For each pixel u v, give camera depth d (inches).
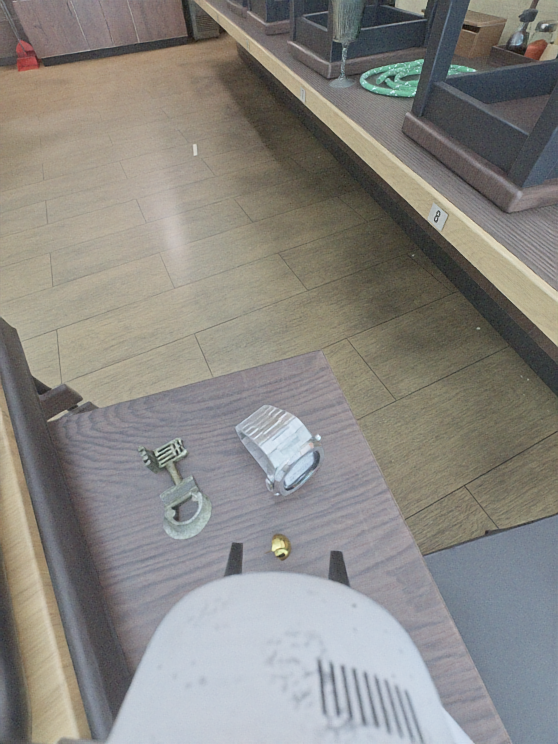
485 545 17.52
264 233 66.43
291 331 50.78
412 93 28.38
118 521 8.76
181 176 83.32
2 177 90.05
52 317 56.02
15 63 169.80
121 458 9.79
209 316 53.77
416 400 42.58
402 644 2.91
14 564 6.75
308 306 53.68
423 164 21.52
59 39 155.14
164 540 8.43
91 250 66.84
